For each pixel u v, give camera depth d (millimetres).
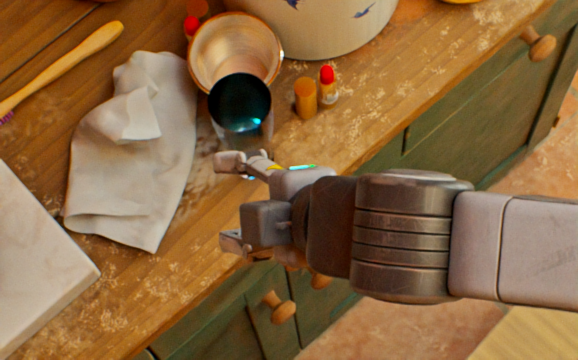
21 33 1220
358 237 623
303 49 1179
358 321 1961
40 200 1174
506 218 589
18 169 1182
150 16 1225
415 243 607
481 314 1965
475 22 1226
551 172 2028
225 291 1282
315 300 1651
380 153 1300
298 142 1191
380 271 612
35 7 1227
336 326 1958
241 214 712
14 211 1134
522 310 1248
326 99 1177
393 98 1204
